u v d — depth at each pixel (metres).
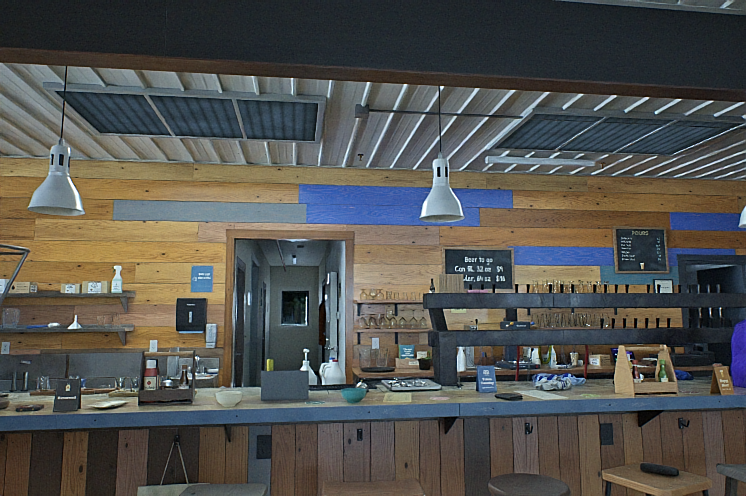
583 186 6.472
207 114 4.415
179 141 5.149
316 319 13.589
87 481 2.613
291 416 2.520
